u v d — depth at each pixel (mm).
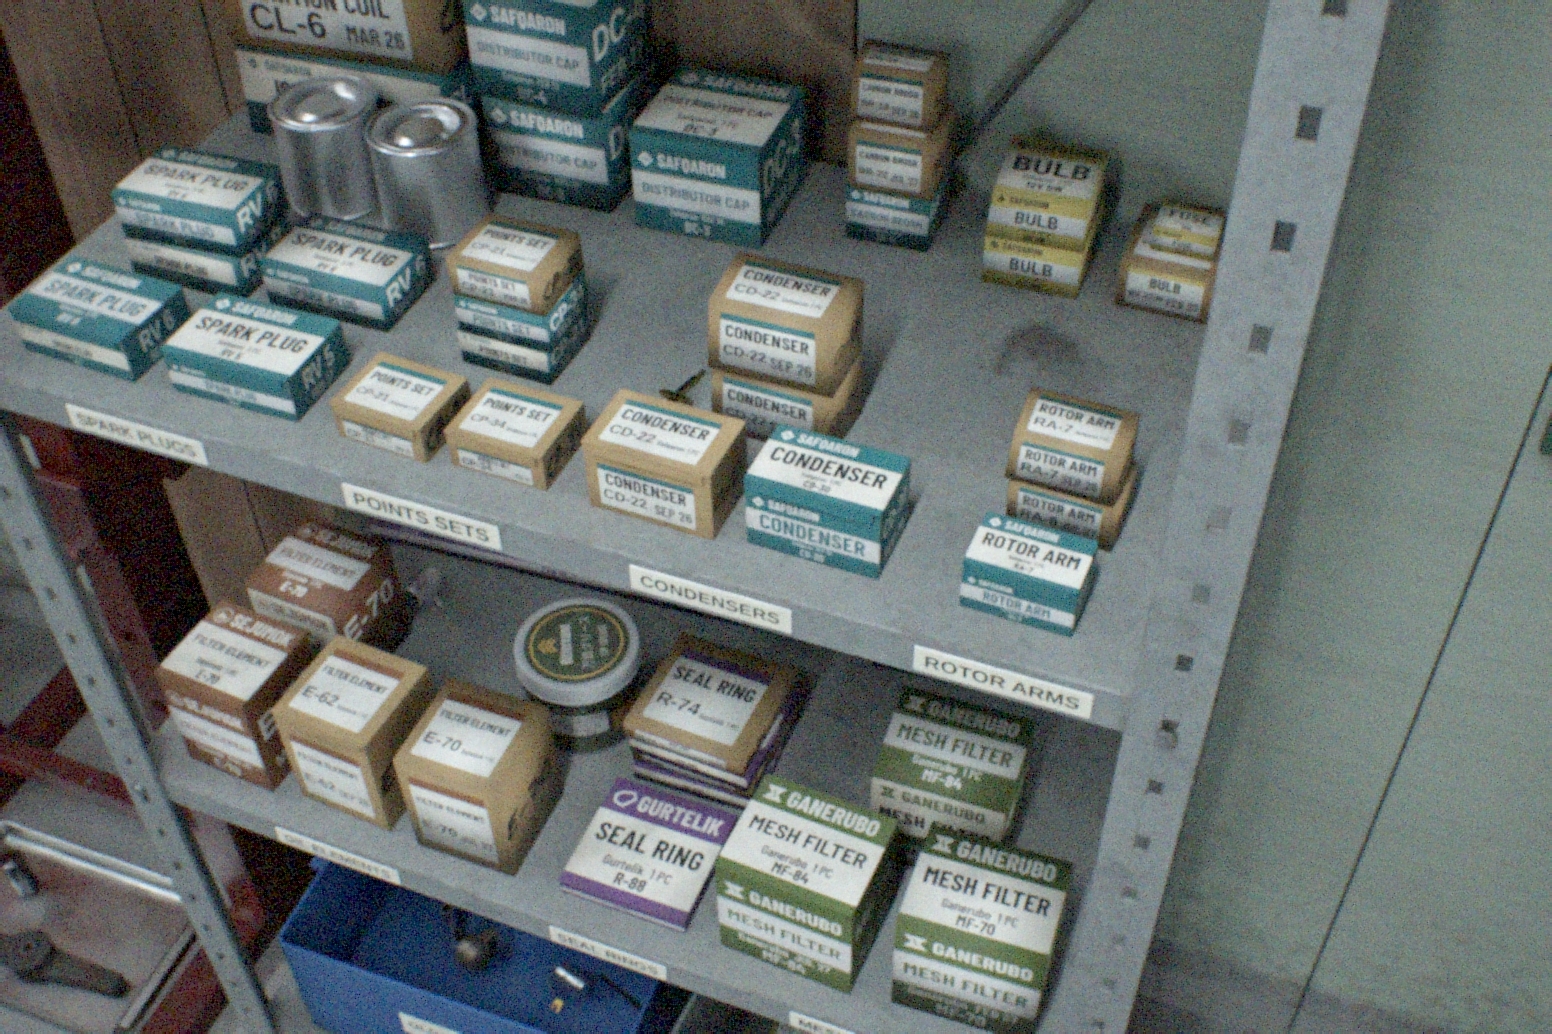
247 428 1008
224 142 1250
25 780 2034
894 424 1001
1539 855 1430
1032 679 862
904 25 1135
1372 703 1387
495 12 1088
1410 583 1287
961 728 1244
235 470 1015
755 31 1184
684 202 1129
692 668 1342
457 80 1183
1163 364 1038
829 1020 1190
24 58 1491
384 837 1308
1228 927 1664
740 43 1195
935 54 1067
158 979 1803
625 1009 1666
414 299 1095
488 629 1468
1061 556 869
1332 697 1400
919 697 1266
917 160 1080
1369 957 1611
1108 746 1363
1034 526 885
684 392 1021
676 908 1238
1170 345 1052
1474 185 1054
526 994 1679
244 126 1267
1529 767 1366
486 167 1217
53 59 1478
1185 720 834
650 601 1484
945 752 1229
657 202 1137
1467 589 1273
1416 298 1123
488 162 1221
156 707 1611
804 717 1390
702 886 1254
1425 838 1470
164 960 1820
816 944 1174
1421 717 1376
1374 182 1079
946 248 1132
